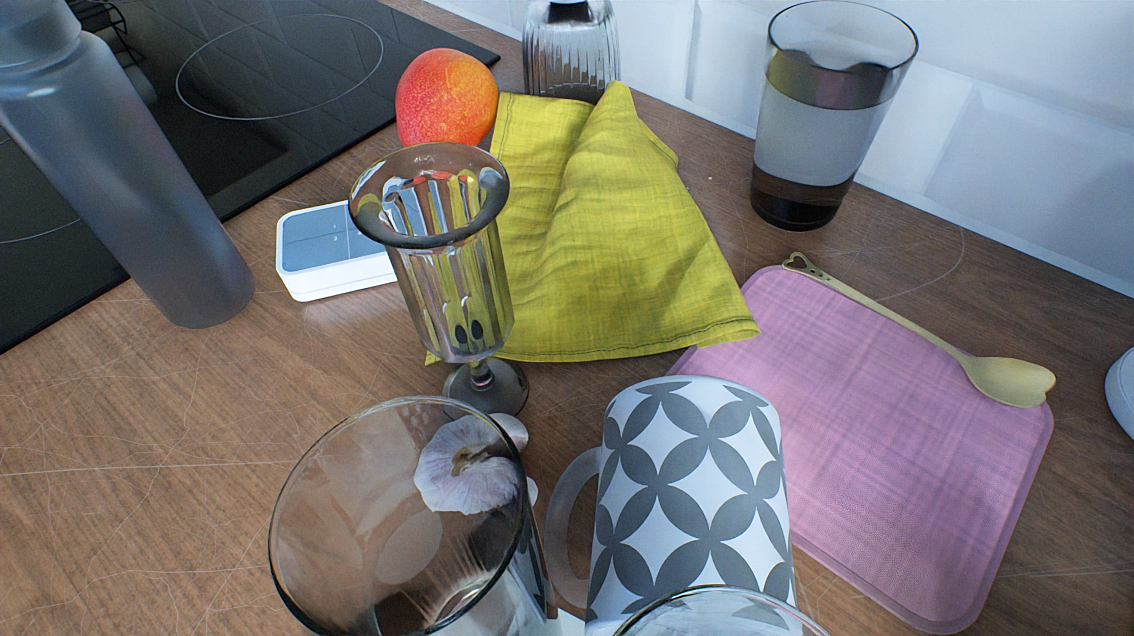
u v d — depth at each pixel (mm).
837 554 286
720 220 434
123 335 380
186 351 371
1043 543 291
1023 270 399
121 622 277
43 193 458
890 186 446
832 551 287
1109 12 313
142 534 302
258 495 313
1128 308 377
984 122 381
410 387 352
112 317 389
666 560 214
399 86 445
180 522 305
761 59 451
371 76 551
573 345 366
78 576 290
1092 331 367
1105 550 288
